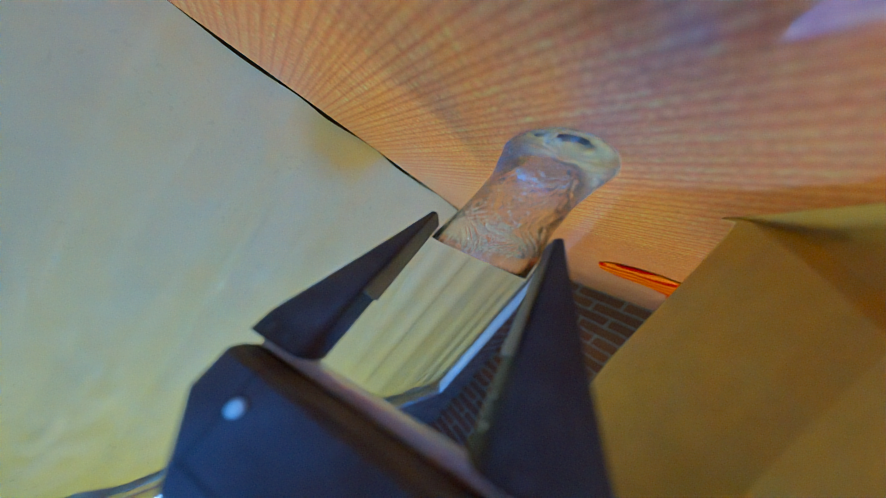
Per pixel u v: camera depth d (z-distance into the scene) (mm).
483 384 1456
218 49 186
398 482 53
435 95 130
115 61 159
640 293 476
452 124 153
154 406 324
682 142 91
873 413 67
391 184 349
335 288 103
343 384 82
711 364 97
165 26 162
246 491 55
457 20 82
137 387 300
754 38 55
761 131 74
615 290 598
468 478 62
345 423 65
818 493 66
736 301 102
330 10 103
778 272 98
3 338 203
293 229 292
